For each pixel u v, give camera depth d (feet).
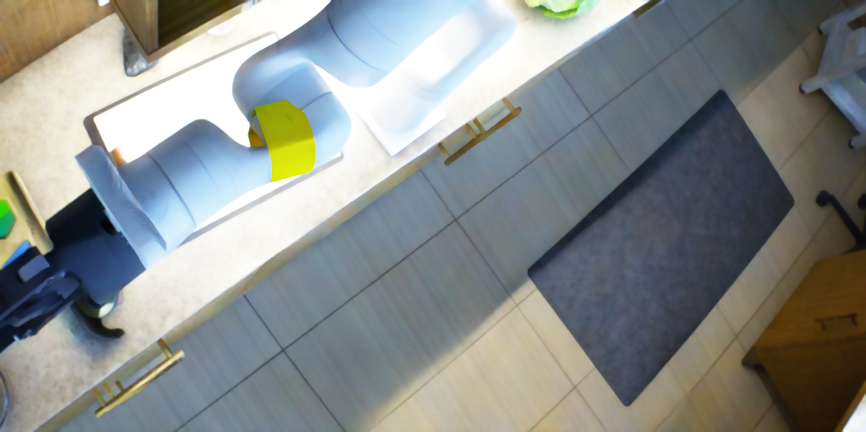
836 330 6.353
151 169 1.577
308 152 1.738
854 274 7.038
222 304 4.709
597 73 7.813
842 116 9.397
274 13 3.439
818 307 7.034
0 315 1.260
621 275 7.311
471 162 6.989
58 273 1.429
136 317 2.894
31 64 2.933
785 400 7.378
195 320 4.197
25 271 1.312
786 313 7.468
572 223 7.254
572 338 6.964
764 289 8.058
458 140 6.177
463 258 6.734
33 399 2.637
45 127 2.907
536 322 6.860
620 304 7.232
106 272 1.502
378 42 1.579
